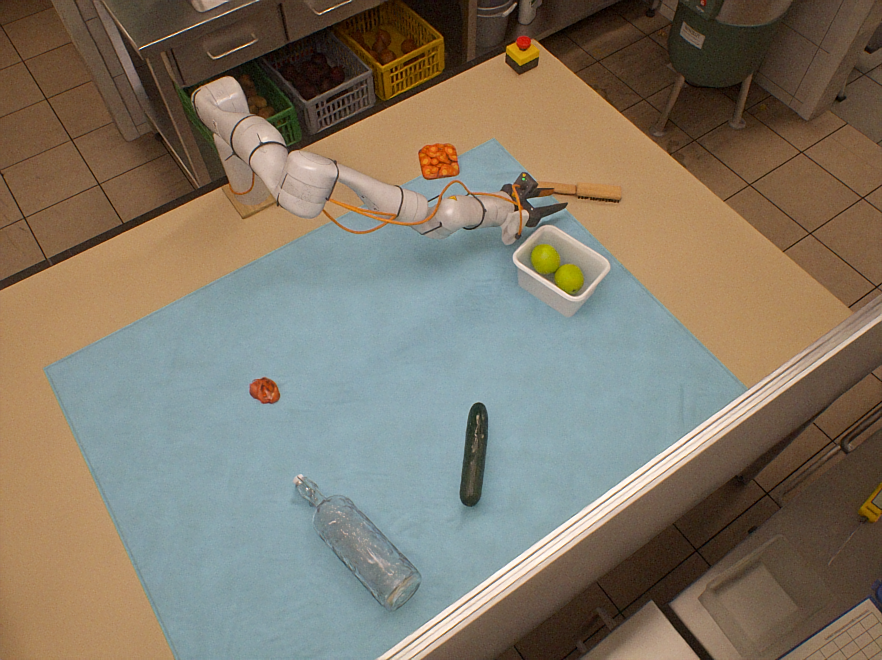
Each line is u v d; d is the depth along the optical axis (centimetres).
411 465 147.6
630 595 214.3
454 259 174.2
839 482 140.4
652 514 103.6
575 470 146.7
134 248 176.8
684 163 302.1
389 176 188.1
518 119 198.4
